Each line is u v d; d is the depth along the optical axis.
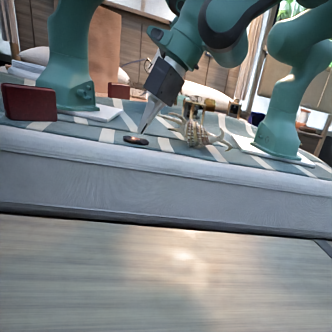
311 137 2.525
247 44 0.715
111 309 0.426
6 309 0.384
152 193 0.830
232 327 0.451
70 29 0.874
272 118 1.084
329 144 3.072
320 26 0.882
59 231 0.565
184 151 0.868
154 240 0.618
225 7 0.599
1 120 0.710
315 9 0.872
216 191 0.875
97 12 1.363
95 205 0.809
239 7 0.603
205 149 0.962
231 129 1.454
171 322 0.431
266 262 0.648
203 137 0.905
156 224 0.902
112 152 0.753
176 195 0.851
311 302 0.556
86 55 0.944
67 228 0.581
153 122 1.157
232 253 0.647
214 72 2.344
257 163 0.959
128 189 0.806
